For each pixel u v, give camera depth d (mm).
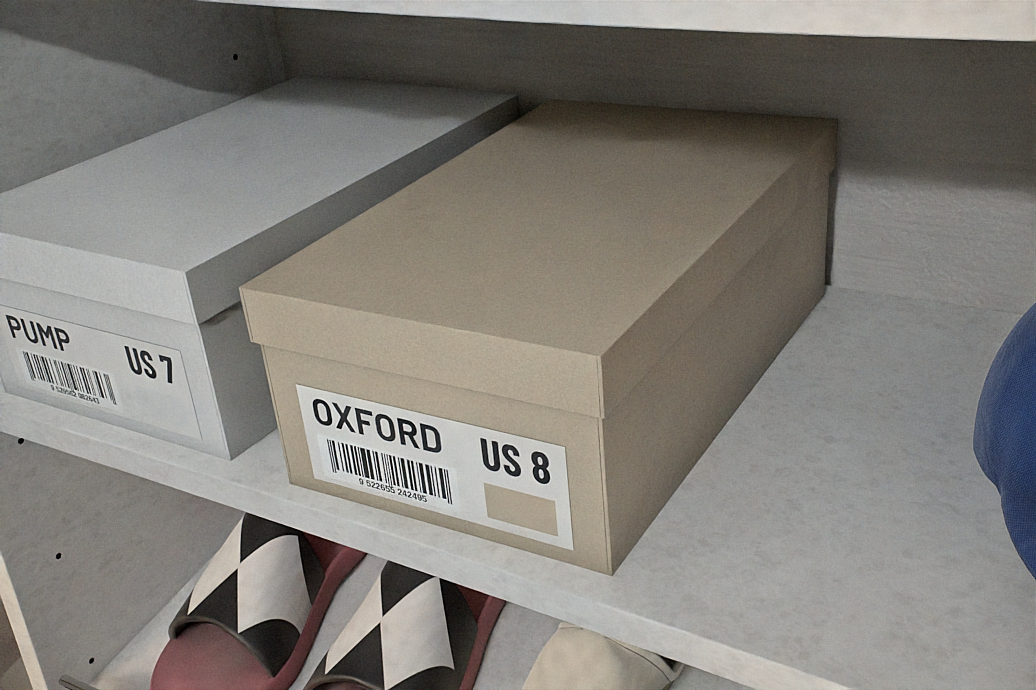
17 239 667
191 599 878
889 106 716
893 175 733
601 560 542
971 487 580
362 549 604
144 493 918
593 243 589
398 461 581
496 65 852
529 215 630
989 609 506
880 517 565
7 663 1467
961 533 550
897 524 560
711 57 762
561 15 409
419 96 848
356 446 592
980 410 595
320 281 577
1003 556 534
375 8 450
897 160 728
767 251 659
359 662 794
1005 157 695
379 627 804
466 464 558
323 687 832
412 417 562
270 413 679
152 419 681
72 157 811
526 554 563
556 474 531
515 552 565
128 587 923
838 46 717
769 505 580
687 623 512
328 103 852
